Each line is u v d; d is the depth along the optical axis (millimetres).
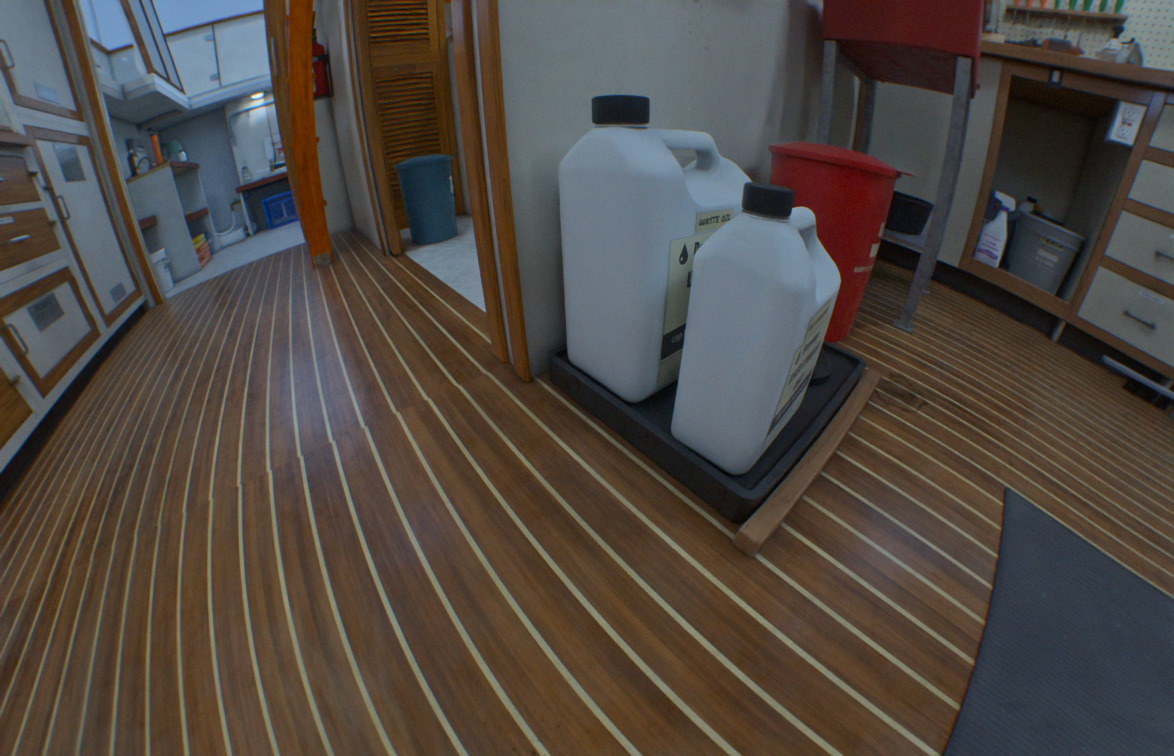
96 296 802
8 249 366
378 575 348
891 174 484
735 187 462
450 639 299
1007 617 219
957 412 504
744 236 284
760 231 273
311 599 316
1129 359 497
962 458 420
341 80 1137
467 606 327
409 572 354
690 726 231
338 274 1197
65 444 461
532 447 505
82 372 699
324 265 1318
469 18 360
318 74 1263
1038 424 445
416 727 229
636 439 483
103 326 834
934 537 331
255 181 2257
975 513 340
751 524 358
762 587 327
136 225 1090
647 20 437
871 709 206
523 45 369
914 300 711
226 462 469
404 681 262
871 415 519
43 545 256
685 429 422
